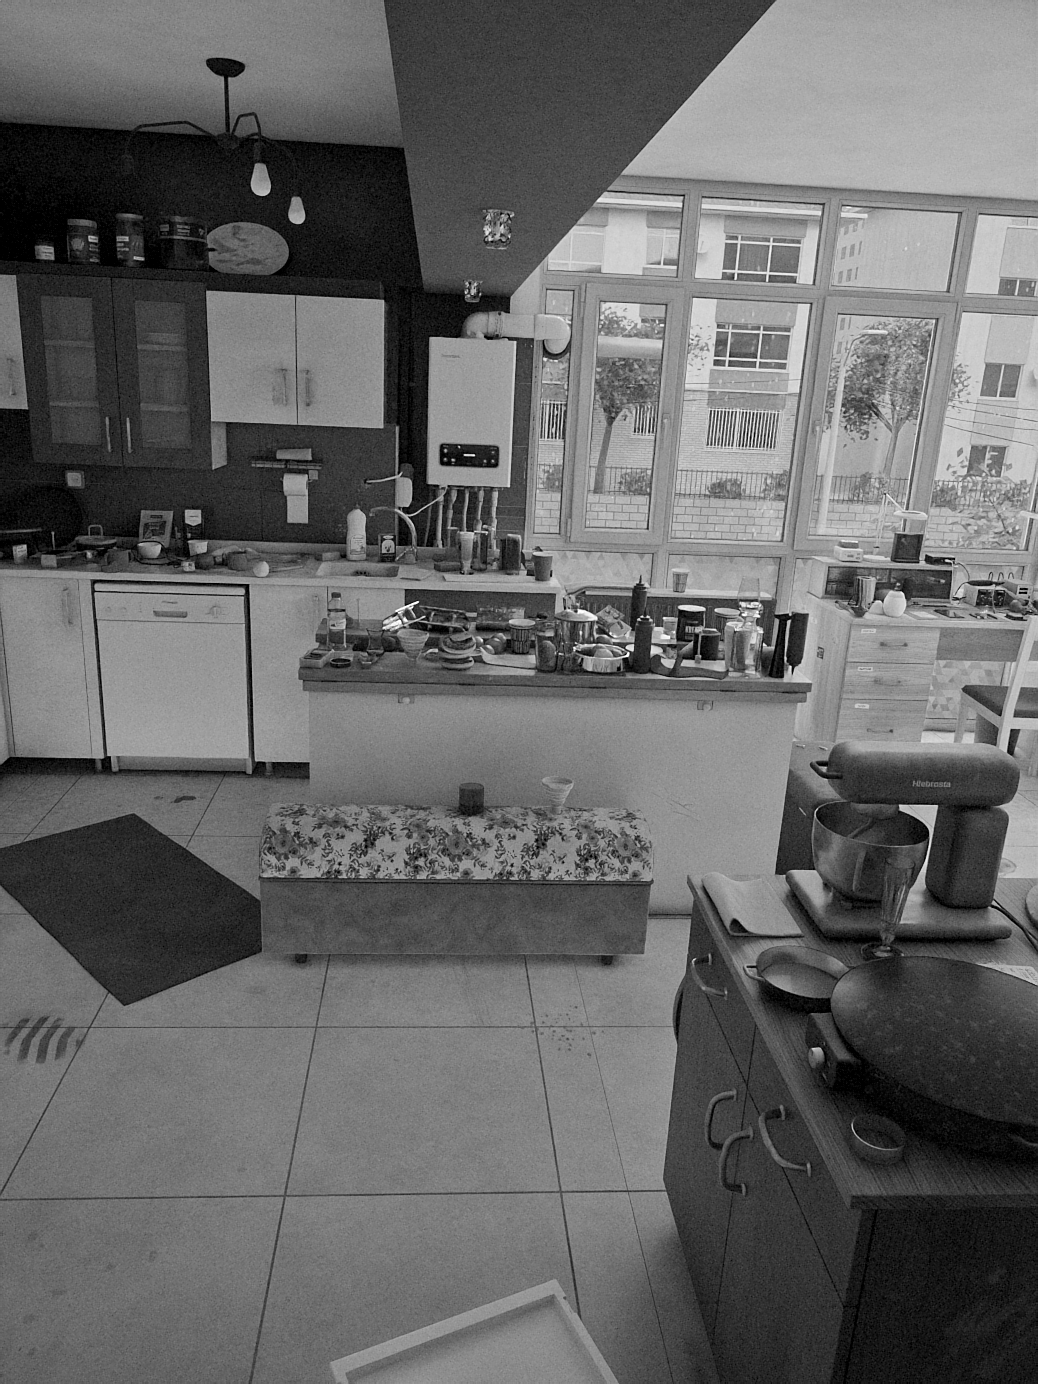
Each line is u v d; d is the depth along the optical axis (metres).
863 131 3.657
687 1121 2.000
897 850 1.715
